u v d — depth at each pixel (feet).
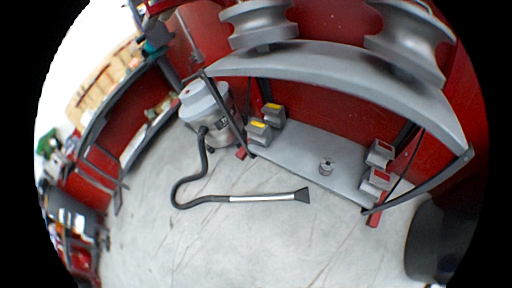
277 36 0.726
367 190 1.327
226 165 2.893
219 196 2.370
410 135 1.031
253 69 0.857
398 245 0.999
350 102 1.535
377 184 1.098
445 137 0.194
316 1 0.662
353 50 0.777
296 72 0.689
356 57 0.671
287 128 2.534
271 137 2.243
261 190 2.381
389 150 1.235
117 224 2.615
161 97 4.982
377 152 1.314
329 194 2.012
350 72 0.547
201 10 1.261
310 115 2.287
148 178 3.429
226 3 0.964
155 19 0.719
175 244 2.036
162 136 4.597
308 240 1.691
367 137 1.749
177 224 2.315
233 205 2.337
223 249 1.879
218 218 2.246
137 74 2.445
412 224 1.000
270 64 0.784
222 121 2.350
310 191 2.140
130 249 1.966
